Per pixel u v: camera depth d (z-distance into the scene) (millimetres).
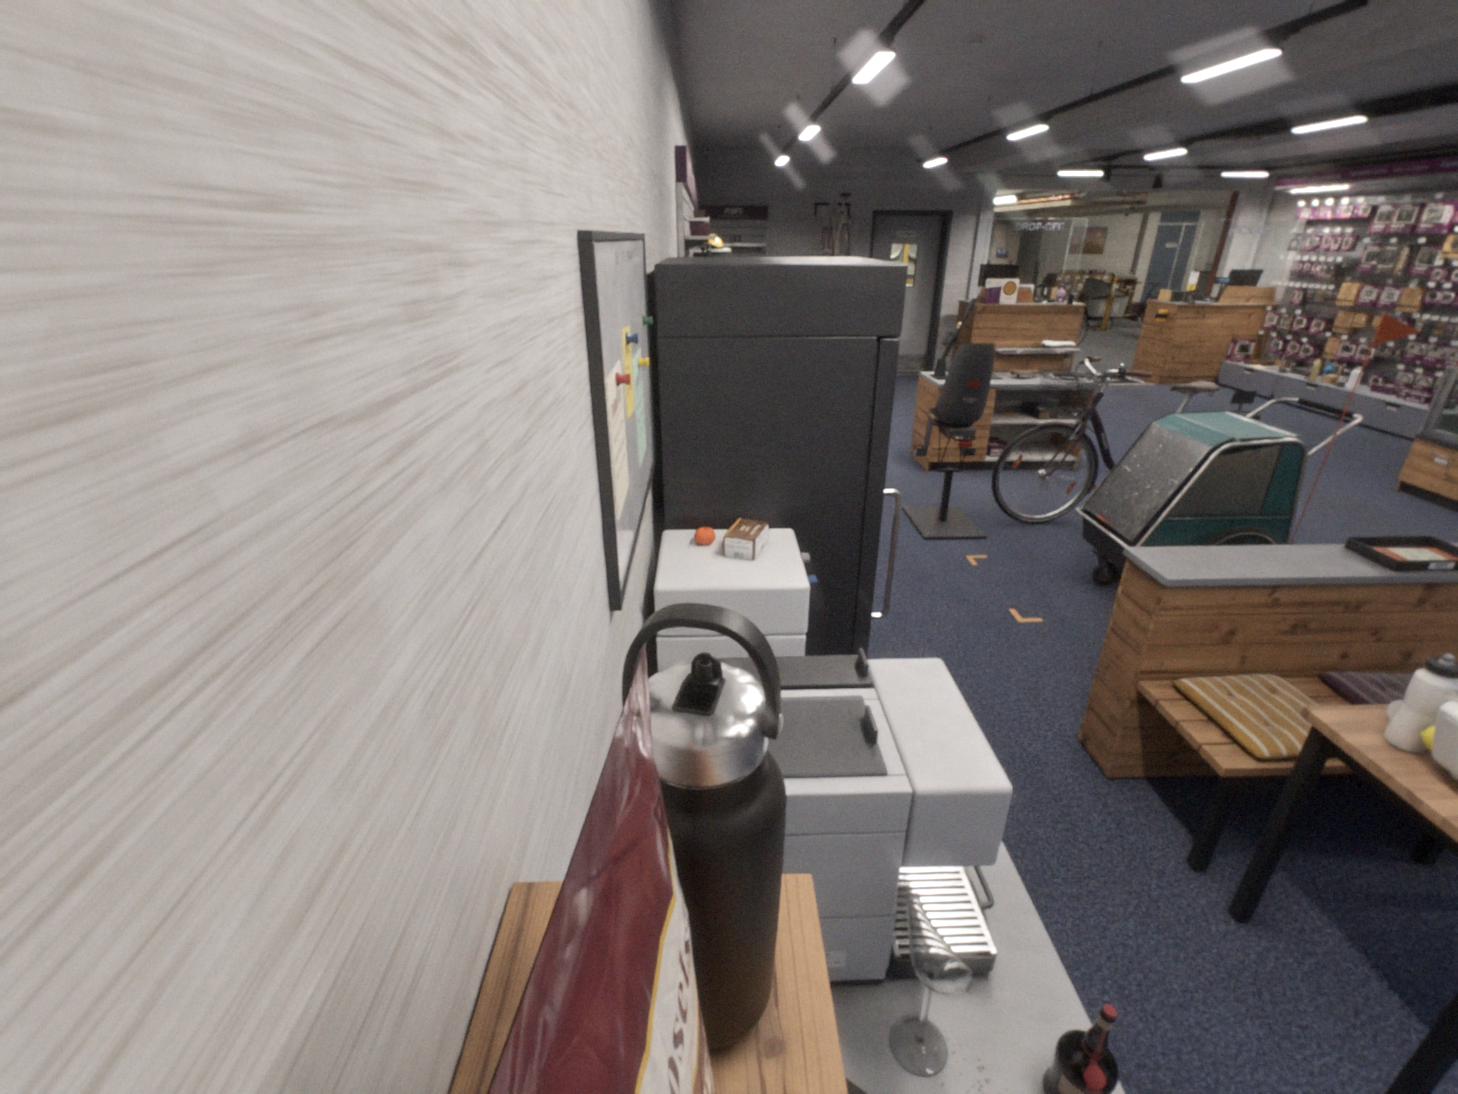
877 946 849
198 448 205
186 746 199
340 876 280
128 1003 178
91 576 169
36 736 155
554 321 682
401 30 346
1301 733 1966
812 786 748
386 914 319
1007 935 949
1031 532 4562
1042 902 2022
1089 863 2149
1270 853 1840
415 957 349
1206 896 2042
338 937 278
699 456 1701
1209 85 4198
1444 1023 1402
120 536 178
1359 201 7433
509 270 529
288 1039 245
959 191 8789
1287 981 1809
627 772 220
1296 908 2006
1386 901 2027
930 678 931
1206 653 2256
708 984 364
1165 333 8993
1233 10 3370
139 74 186
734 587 1457
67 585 163
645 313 1519
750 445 1694
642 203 1628
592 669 871
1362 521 4749
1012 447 4455
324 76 276
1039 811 2343
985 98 5510
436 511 383
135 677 182
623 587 1066
